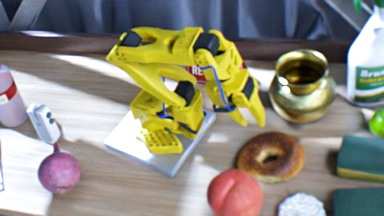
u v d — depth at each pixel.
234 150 1.015
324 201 0.895
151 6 2.780
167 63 0.972
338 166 0.904
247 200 0.862
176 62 0.883
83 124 1.151
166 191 0.988
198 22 2.612
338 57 1.088
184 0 2.752
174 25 2.638
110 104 1.173
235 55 0.892
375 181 0.889
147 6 2.787
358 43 0.947
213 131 1.058
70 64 1.292
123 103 1.166
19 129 1.183
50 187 1.004
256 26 1.671
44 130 1.110
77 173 1.016
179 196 0.974
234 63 0.886
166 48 0.888
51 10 2.954
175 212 0.953
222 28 1.716
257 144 0.980
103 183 1.034
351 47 1.062
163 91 0.942
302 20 1.604
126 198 0.998
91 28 2.769
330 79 0.988
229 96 0.887
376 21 0.910
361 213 0.829
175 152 1.022
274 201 0.920
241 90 0.873
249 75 0.893
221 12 1.678
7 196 1.063
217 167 0.998
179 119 0.974
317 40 1.089
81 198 1.021
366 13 1.086
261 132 1.029
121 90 1.195
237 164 0.979
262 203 0.923
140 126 1.092
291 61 1.019
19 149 1.143
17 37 1.342
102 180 1.039
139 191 1.002
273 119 1.043
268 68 1.137
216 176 0.905
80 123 1.155
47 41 1.318
